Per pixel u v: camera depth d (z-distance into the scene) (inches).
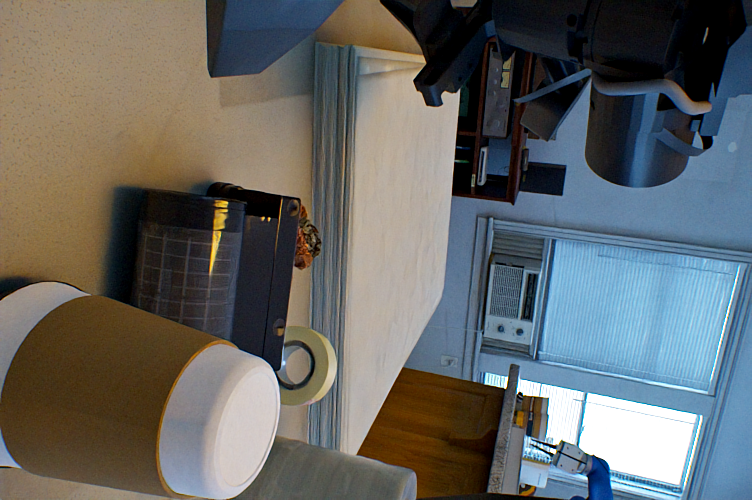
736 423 136.44
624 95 12.40
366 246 21.09
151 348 7.25
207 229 10.13
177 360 7.10
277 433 18.93
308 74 17.61
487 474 68.22
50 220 9.17
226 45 3.41
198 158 12.75
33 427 7.10
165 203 9.99
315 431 21.48
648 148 13.09
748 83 11.18
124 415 6.83
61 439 7.03
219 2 3.08
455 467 69.21
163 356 7.15
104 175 10.15
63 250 9.50
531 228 137.62
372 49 19.20
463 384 86.19
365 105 18.93
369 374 23.85
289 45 3.78
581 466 80.15
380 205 22.14
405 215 26.24
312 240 17.28
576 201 133.07
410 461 69.79
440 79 13.38
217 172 13.55
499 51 14.46
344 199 18.91
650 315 136.22
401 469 15.74
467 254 144.64
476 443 71.64
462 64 13.78
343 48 17.53
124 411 6.83
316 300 20.11
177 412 6.78
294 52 16.53
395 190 23.98
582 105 126.92
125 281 11.02
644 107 12.34
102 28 9.68
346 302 19.81
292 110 16.89
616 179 14.02
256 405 7.55
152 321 7.81
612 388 142.76
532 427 75.12
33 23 8.43
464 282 147.01
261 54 3.74
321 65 17.93
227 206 10.34
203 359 7.22
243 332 11.22
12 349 7.41
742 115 118.36
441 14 13.72
